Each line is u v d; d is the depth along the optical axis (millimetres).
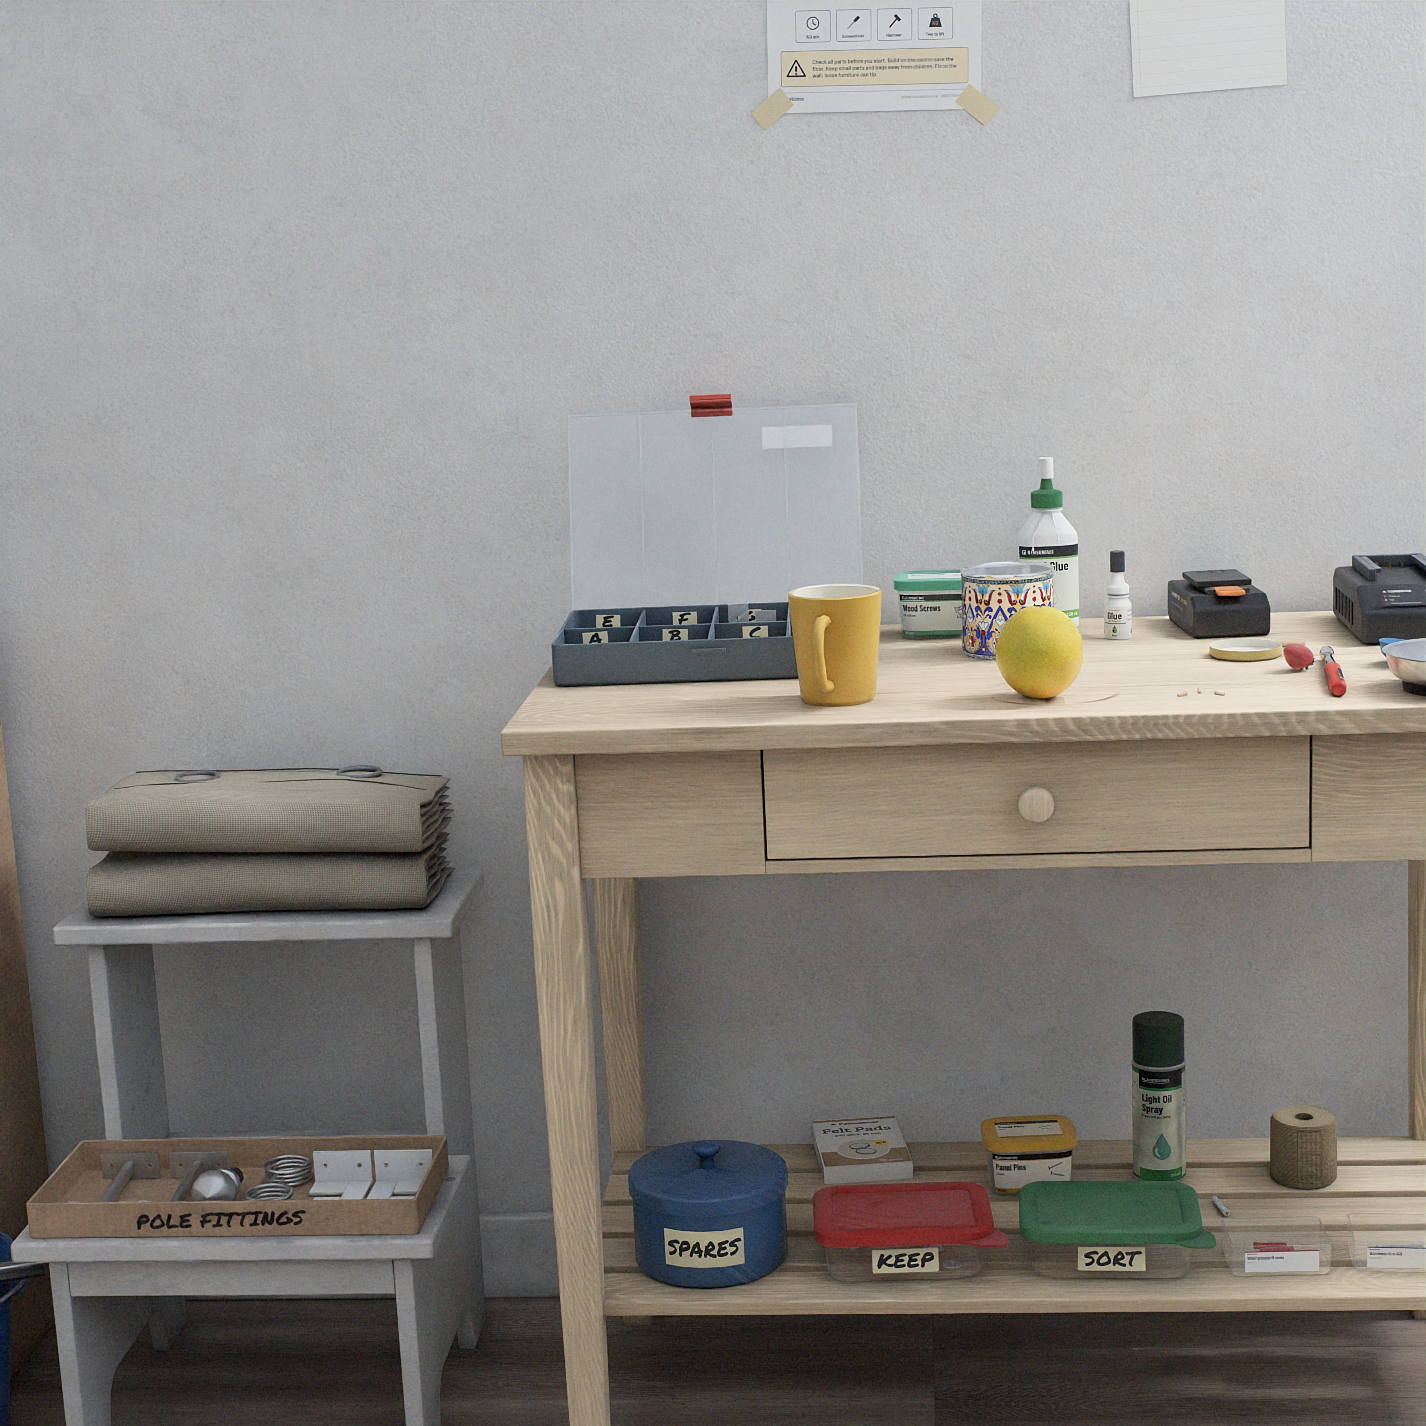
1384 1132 2613
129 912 2441
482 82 2461
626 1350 2579
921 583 2408
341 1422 2452
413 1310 2306
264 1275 2310
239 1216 2286
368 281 2511
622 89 2452
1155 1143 2430
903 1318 2623
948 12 2412
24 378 2559
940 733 2057
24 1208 2624
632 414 2518
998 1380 2477
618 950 2545
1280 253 2435
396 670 2593
